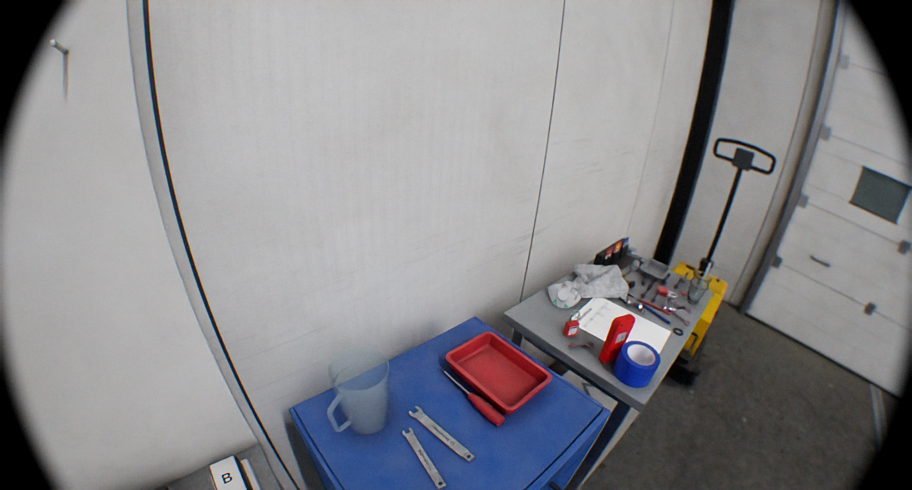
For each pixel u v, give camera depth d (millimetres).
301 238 707
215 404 632
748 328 2433
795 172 2047
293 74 555
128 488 521
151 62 390
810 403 1679
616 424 906
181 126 463
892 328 1569
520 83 943
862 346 1782
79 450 426
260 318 709
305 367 847
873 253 1639
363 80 651
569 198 1394
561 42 982
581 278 1257
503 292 1341
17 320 312
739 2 1918
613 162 1554
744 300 2561
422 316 1078
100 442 458
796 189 2014
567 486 1145
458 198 973
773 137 2109
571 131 1213
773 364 2045
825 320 2025
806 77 1756
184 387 569
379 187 788
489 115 918
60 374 381
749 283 2568
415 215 895
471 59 799
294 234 693
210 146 511
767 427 1574
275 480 674
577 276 1290
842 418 1515
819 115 1721
